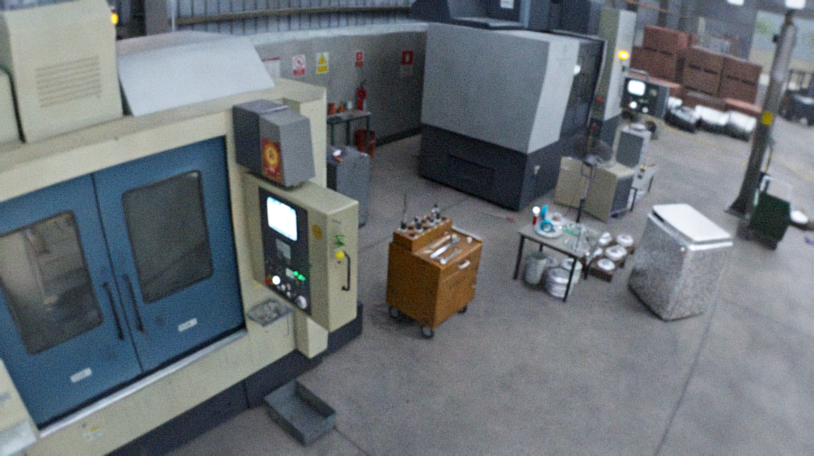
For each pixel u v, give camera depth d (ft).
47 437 7.070
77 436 7.571
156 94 8.087
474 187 22.902
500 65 19.856
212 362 9.691
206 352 9.452
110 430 8.136
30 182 5.881
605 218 21.530
